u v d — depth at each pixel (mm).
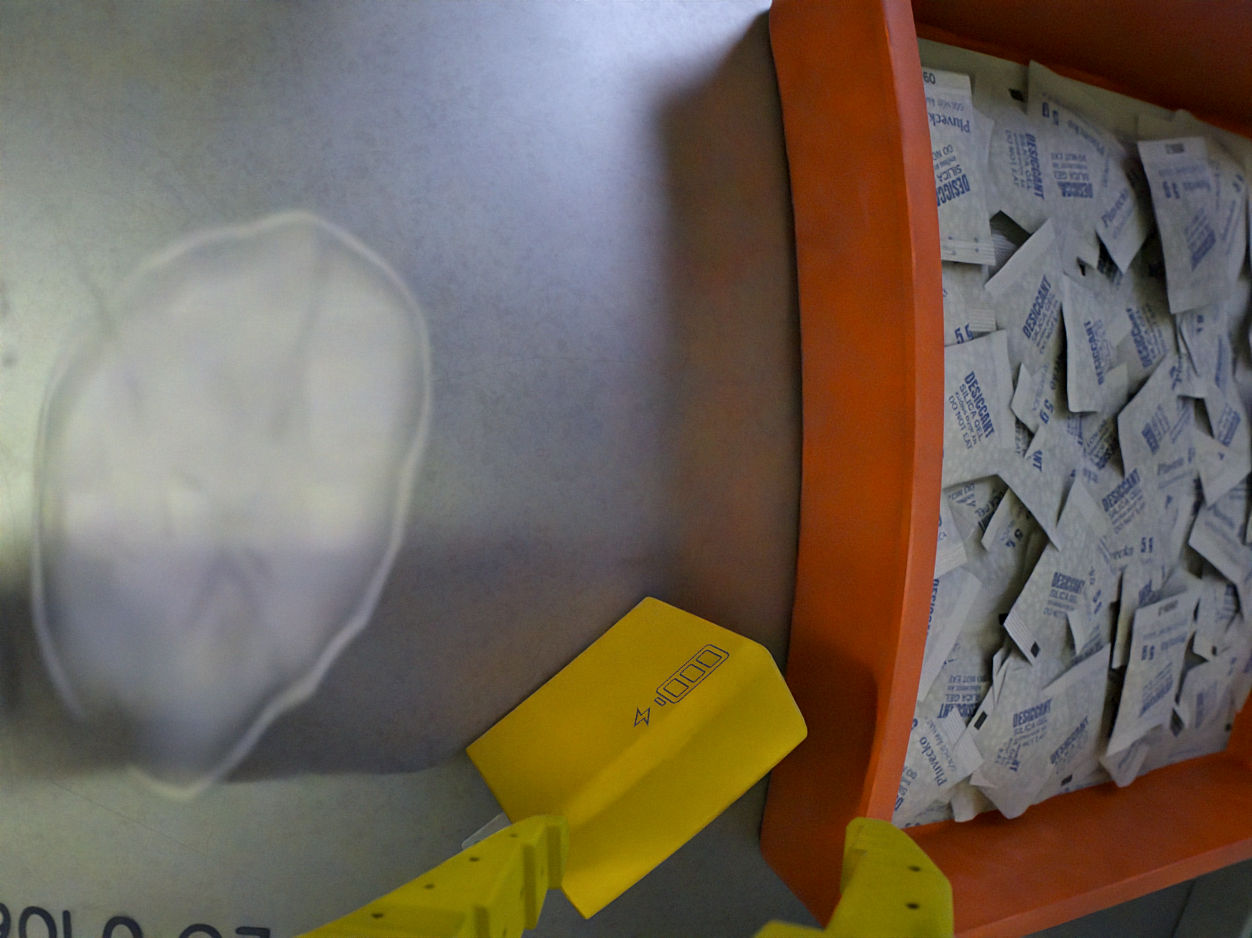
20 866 229
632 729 157
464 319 186
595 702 177
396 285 185
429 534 200
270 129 177
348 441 195
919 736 193
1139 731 177
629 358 186
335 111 175
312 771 217
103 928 233
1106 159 141
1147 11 106
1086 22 119
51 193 184
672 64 165
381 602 205
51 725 217
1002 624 183
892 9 106
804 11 138
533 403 190
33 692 215
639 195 175
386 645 207
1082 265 153
